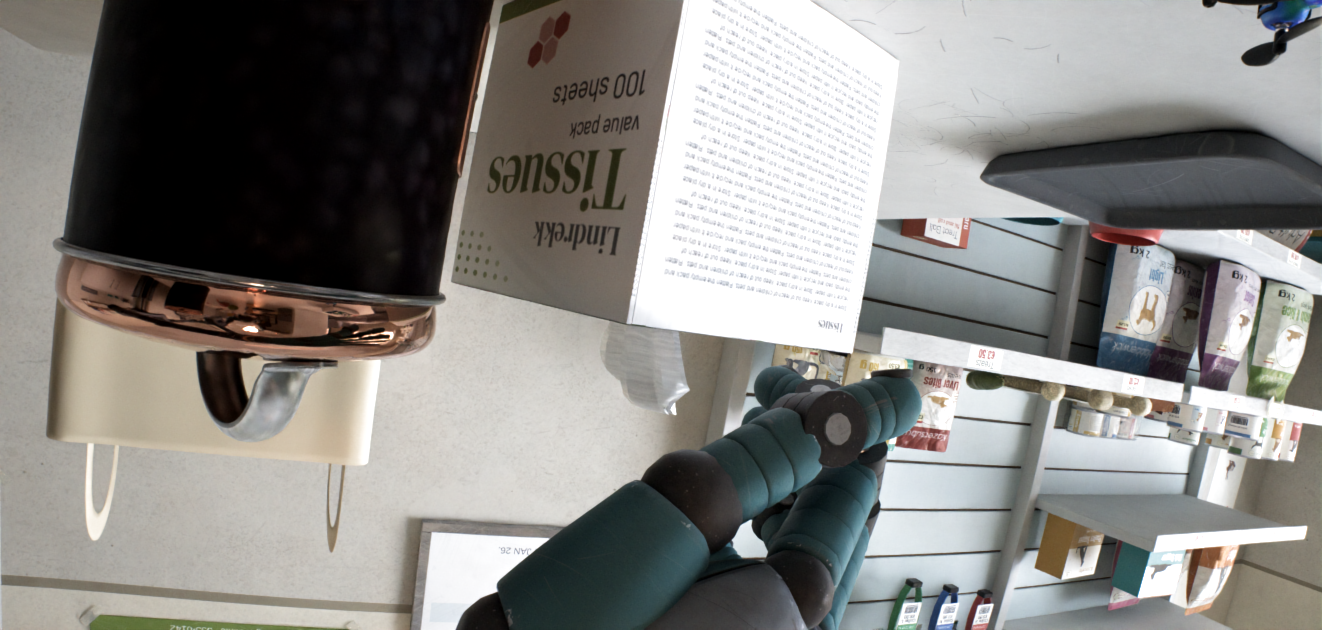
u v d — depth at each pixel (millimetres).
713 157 221
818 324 267
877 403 161
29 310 836
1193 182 324
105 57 150
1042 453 1509
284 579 1007
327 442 321
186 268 146
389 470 1051
